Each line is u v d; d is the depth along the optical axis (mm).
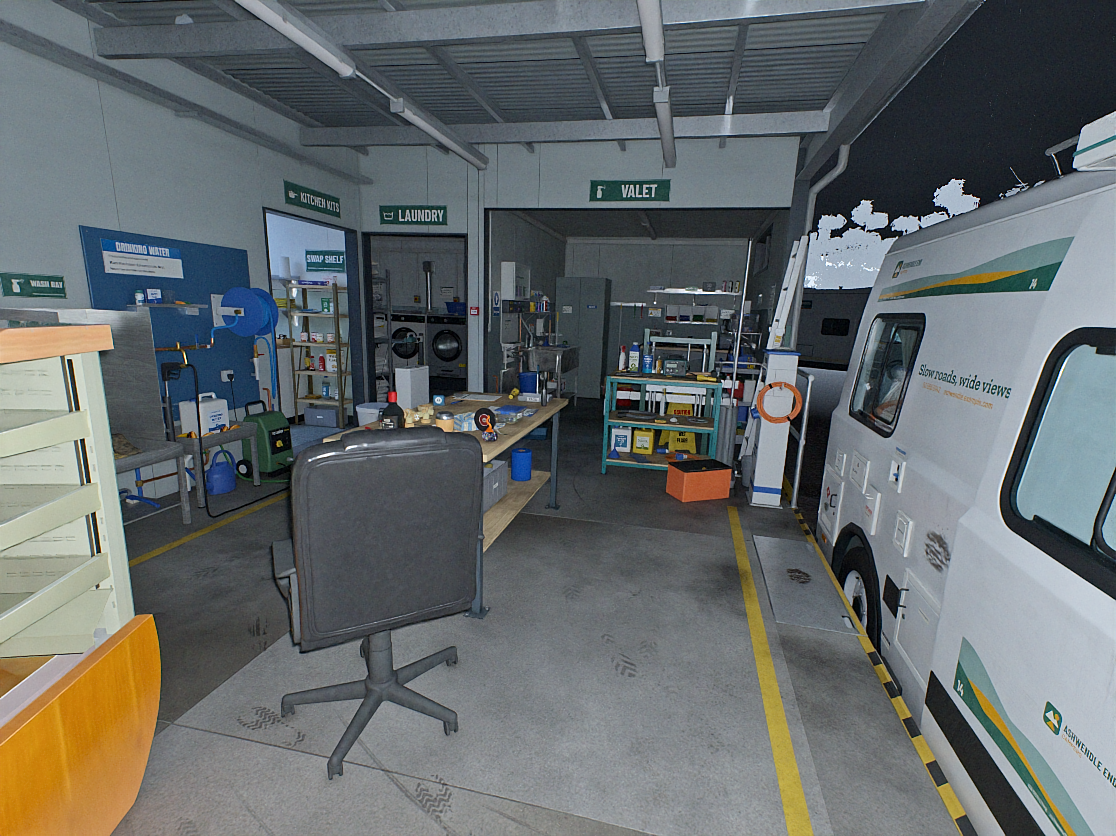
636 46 3325
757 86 3825
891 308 3166
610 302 9110
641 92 4002
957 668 1764
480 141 4566
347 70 3001
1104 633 1204
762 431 4063
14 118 2944
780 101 4080
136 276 3582
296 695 1879
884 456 2789
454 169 5539
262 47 3066
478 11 2780
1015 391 1700
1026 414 1637
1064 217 1855
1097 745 1203
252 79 4228
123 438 3363
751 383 5531
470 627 2456
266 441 4283
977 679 1651
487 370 6001
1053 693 1340
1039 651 1397
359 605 1560
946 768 1802
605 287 8490
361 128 4770
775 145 4868
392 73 3921
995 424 1942
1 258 2928
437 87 4105
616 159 5180
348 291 5934
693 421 4707
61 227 3176
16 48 2938
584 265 9086
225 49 3116
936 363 2469
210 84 4021
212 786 1639
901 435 2690
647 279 8906
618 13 2642
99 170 3346
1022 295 1947
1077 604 1293
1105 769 1178
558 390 7020
